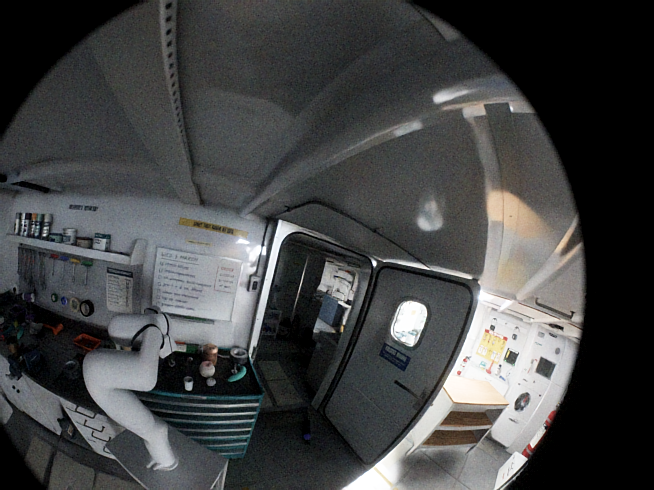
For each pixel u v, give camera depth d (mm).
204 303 1064
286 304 4120
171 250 925
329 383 1731
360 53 58
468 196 188
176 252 939
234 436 802
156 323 354
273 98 169
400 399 968
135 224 810
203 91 151
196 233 967
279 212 914
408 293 1165
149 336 302
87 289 724
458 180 172
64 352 483
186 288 1004
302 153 273
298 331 3894
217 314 1109
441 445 737
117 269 801
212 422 723
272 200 636
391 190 343
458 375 1761
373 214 547
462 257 508
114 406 190
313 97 153
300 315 3943
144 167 418
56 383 287
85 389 407
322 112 178
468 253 433
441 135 114
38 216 352
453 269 765
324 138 209
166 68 72
